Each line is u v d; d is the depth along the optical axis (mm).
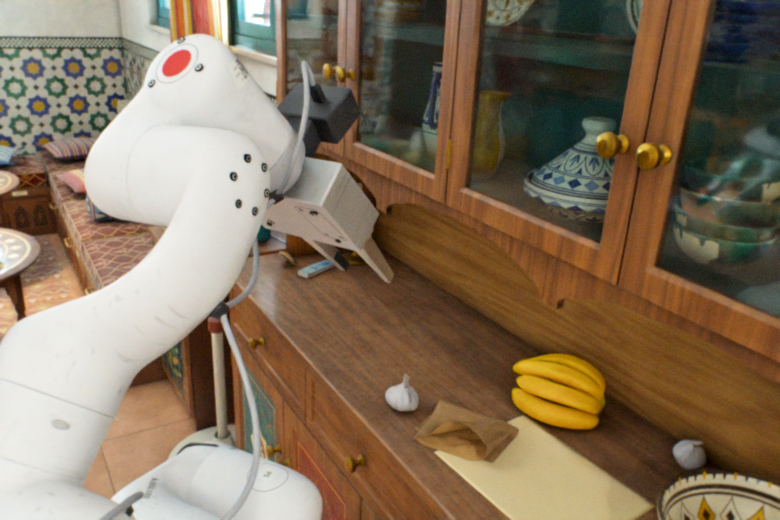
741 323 726
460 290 1692
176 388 2677
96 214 3375
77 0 4668
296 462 1640
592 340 1329
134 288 417
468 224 1156
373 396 1275
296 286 1731
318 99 629
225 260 451
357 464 1273
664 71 758
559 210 950
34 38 4615
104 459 2411
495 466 1100
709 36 767
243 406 1973
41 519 370
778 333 692
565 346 1398
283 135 563
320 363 1379
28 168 4350
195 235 428
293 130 587
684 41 731
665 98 762
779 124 956
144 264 417
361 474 1311
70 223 3569
